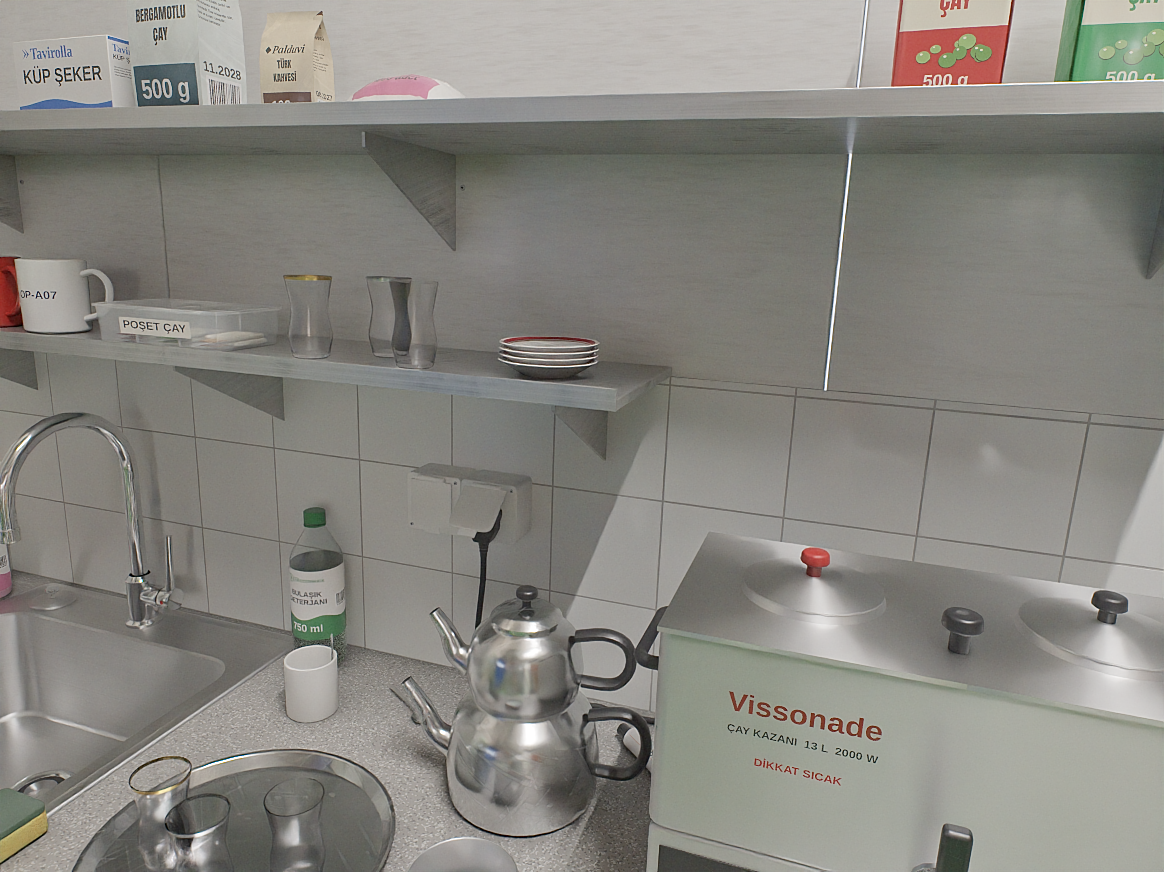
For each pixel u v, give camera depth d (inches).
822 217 34.53
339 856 31.18
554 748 32.38
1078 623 22.79
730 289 36.44
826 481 36.51
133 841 31.56
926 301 33.87
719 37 34.39
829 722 21.92
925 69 27.45
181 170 45.06
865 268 34.39
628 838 32.92
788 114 25.32
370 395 43.66
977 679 20.66
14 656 50.34
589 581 41.60
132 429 49.98
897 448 35.19
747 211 35.50
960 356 33.88
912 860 21.96
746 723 22.75
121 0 44.02
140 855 30.86
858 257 34.39
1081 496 33.19
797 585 24.75
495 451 41.83
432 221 38.02
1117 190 30.85
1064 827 20.43
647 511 39.71
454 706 41.84
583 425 35.78
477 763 32.44
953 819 21.34
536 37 36.96
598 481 40.25
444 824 33.32
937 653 21.96
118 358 36.77
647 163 36.50
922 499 35.29
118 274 48.15
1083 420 32.58
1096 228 31.33
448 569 44.35
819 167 34.16
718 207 35.87
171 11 35.72
